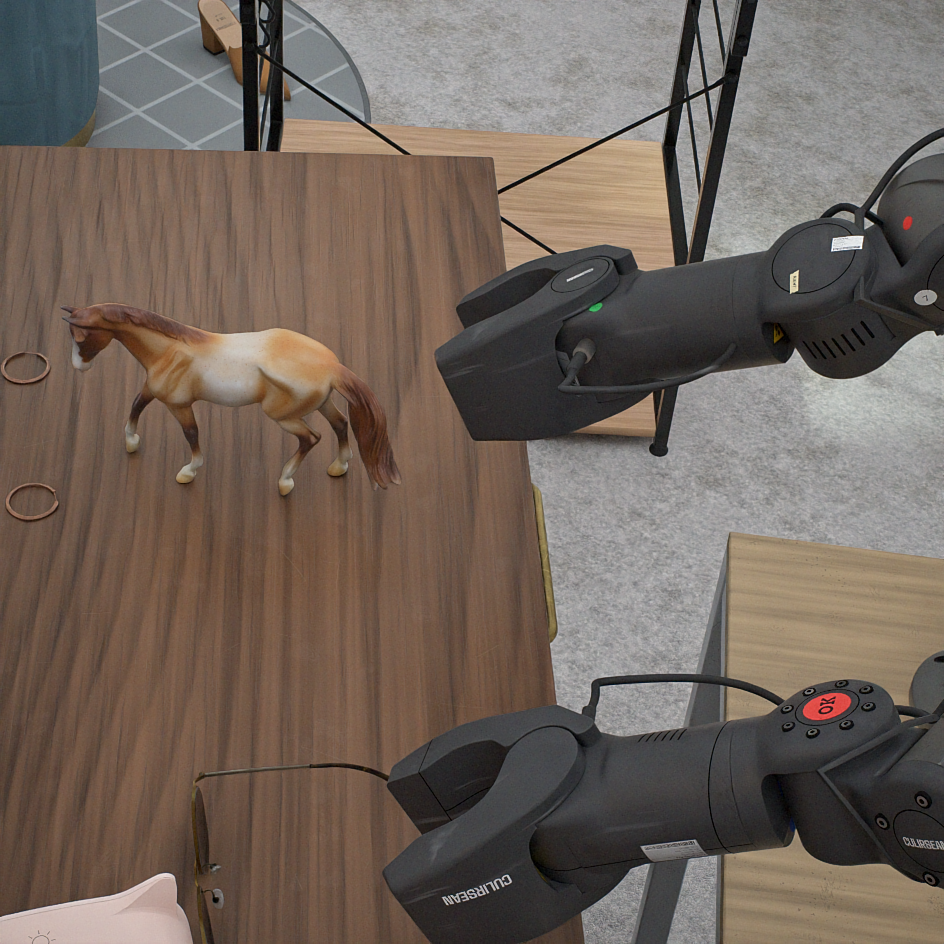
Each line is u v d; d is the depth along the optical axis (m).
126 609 1.220
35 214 1.515
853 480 2.670
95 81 3.071
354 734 1.160
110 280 1.462
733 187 3.171
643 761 0.922
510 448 1.356
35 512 1.277
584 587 2.484
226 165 1.583
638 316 1.069
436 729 1.167
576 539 2.547
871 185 3.205
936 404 2.803
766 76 3.433
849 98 3.399
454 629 1.227
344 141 2.706
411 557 1.271
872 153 3.275
